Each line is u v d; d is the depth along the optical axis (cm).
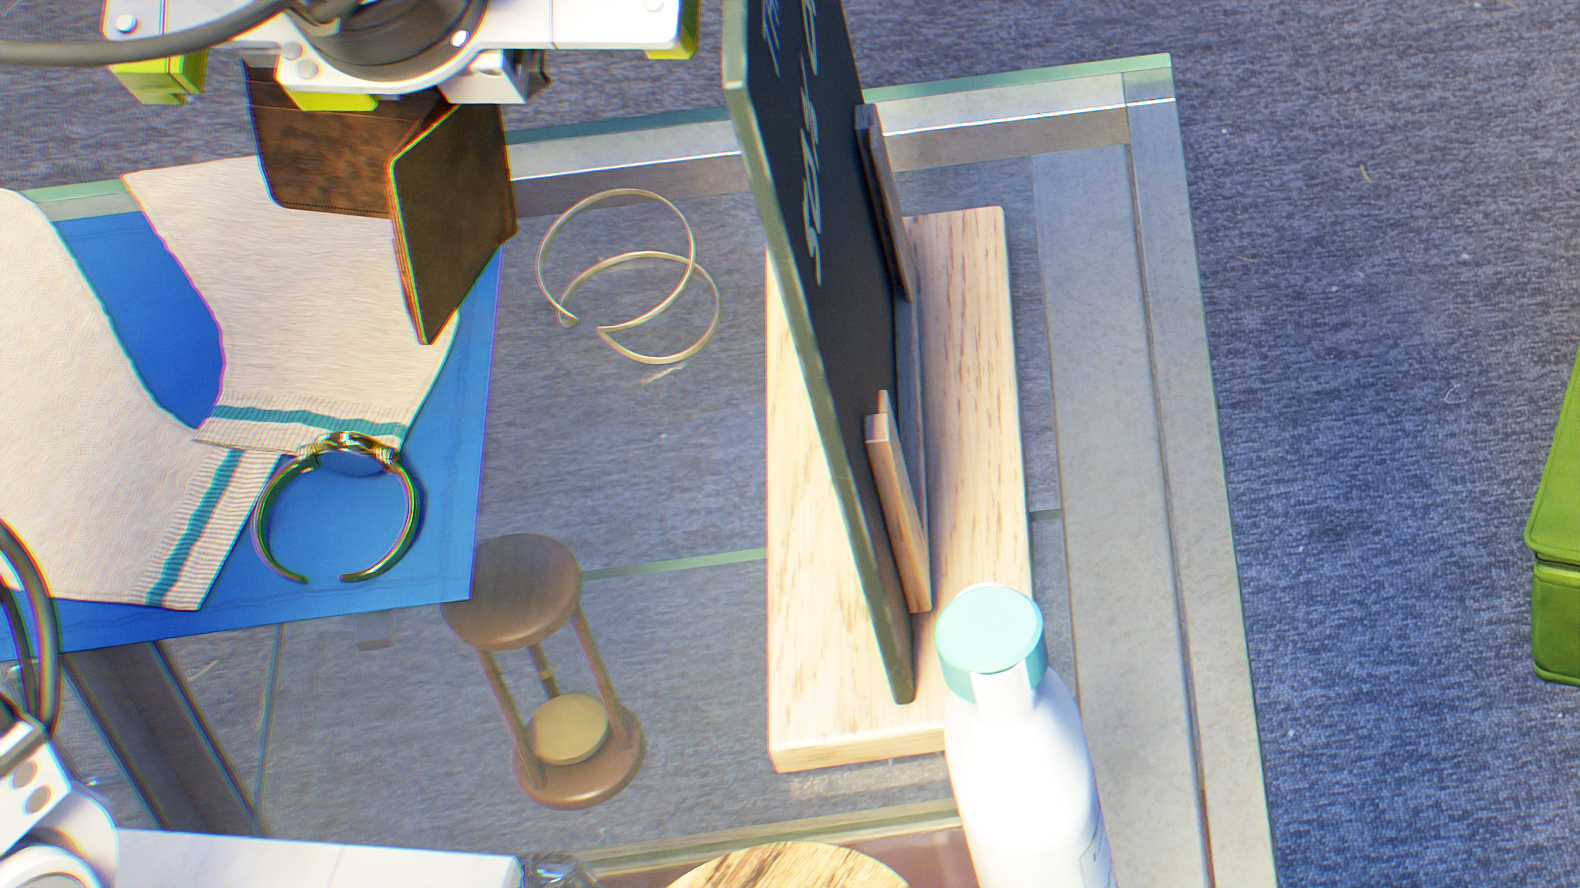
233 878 101.7
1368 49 268.8
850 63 111.2
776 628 107.5
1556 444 220.1
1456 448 239.5
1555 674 224.0
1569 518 215.2
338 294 119.4
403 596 110.5
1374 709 223.7
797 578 108.9
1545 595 217.5
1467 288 250.4
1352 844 216.3
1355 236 254.3
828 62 104.2
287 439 114.8
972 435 113.0
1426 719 223.0
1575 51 268.3
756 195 87.1
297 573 111.2
